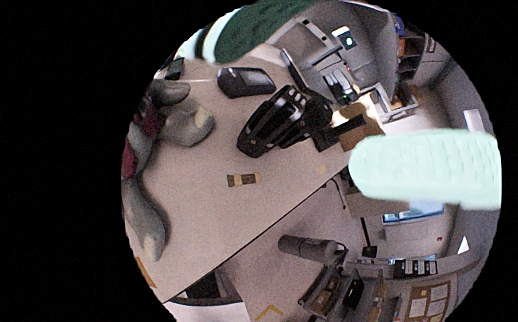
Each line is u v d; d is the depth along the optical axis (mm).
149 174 57
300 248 912
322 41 370
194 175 118
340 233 2097
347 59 582
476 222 535
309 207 1611
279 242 1111
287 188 250
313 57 514
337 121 511
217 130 152
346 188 2697
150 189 57
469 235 693
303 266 1282
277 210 219
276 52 327
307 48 417
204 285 358
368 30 221
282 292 960
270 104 107
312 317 1060
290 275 1110
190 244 93
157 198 67
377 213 2249
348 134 512
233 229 149
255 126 135
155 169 66
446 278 523
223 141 160
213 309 140
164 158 79
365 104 398
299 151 306
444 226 1674
